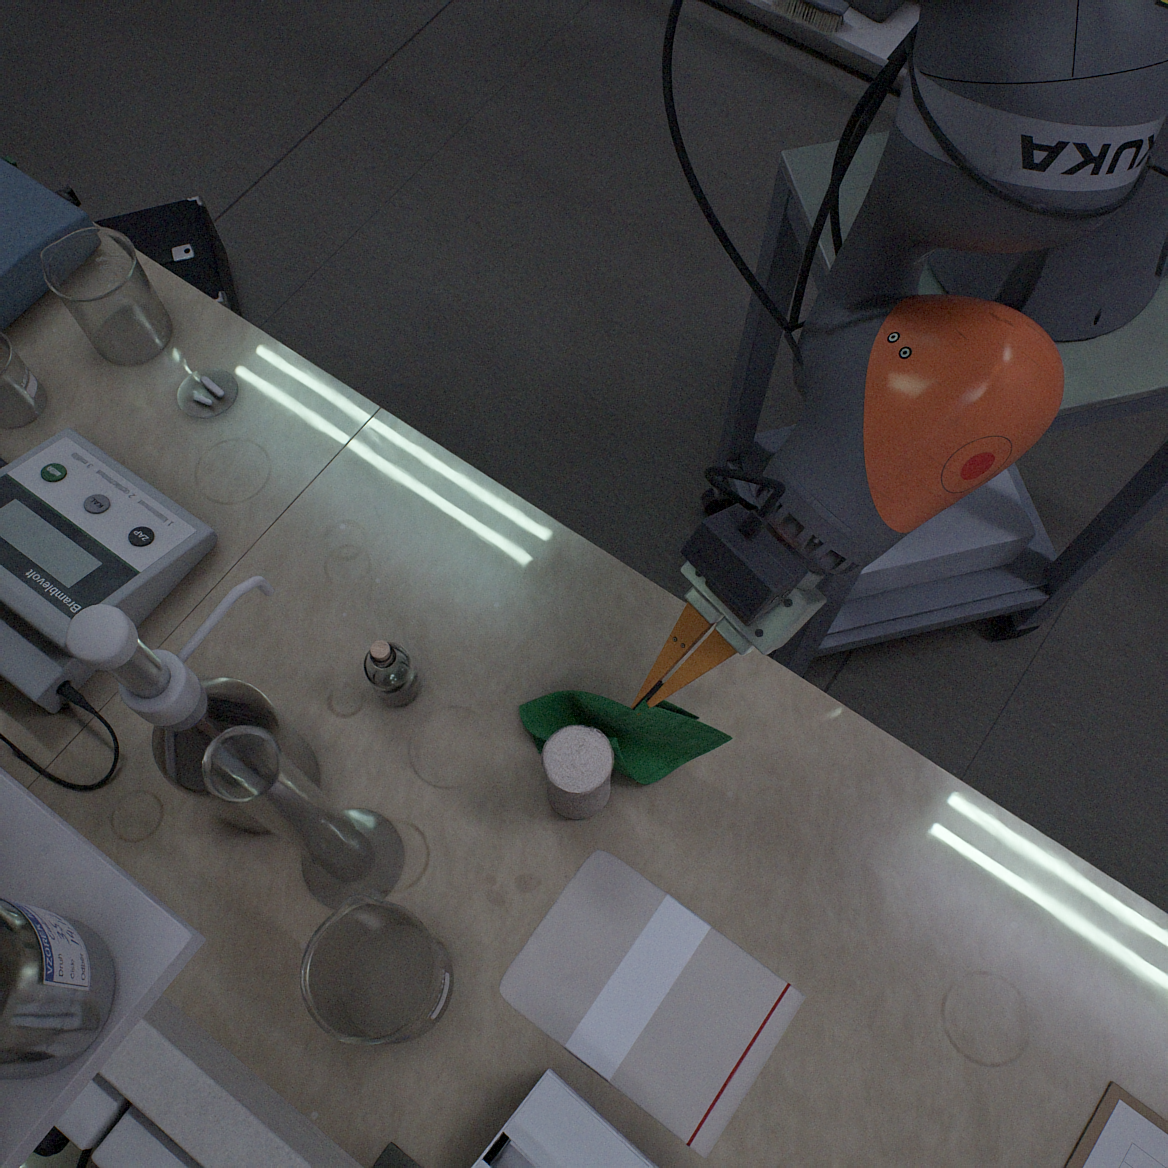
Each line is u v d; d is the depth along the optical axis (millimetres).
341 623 994
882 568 1546
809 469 727
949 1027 856
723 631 808
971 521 1573
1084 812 1728
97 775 942
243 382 1097
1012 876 901
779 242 1281
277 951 883
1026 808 1731
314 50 2396
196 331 1122
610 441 2001
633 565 1903
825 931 885
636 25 2416
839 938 883
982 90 550
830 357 729
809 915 890
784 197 1222
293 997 869
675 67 2365
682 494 1957
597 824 921
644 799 929
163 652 692
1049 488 1954
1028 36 530
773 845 912
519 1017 862
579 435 2007
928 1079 842
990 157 564
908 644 1841
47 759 948
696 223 2197
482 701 964
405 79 2360
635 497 1956
